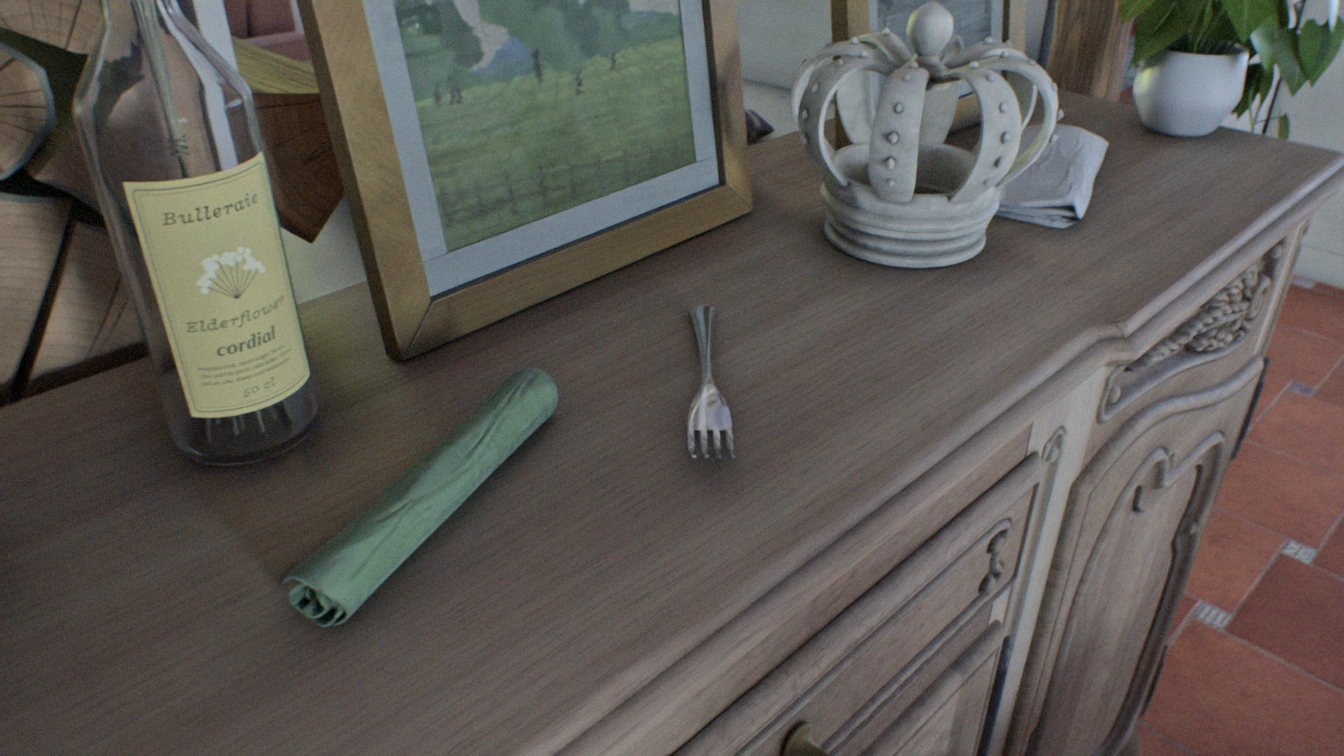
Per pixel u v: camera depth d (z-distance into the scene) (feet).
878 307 2.364
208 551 1.635
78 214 2.171
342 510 1.724
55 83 2.155
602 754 1.344
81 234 2.095
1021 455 2.205
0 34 2.436
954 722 2.457
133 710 1.360
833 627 1.791
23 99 1.954
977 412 1.984
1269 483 7.444
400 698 1.377
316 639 1.470
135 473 1.815
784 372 2.112
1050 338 2.235
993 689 2.614
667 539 1.658
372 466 1.832
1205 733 5.528
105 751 1.304
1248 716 5.625
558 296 2.416
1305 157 3.258
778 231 2.749
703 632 1.496
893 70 2.417
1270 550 6.809
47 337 2.121
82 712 1.357
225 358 1.708
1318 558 6.741
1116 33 4.359
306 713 1.355
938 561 1.976
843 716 1.930
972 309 2.355
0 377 2.109
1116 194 2.981
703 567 1.600
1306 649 6.048
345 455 1.862
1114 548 3.073
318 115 2.367
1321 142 9.863
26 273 2.072
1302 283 10.303
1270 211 2.872
